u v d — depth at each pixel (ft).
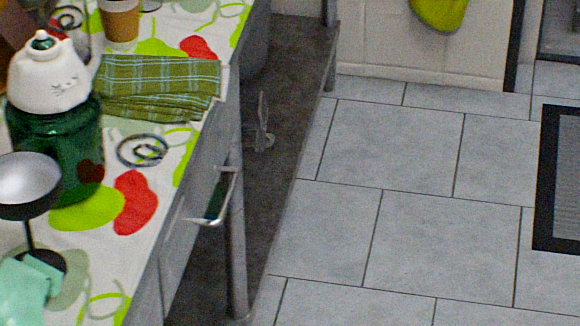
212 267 8.258
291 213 9.640
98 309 4.808
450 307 8.880
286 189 8.850
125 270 4.968
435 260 9.242
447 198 9.767
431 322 8.772
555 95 10.778
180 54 6.100
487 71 10.702
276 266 9.200
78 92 4.958
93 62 6.051
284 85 9.791
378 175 9.979
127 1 5.921
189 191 5.785
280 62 10.027
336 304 8.906
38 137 4.971
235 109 6.579
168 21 6.320
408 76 10.891
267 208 8.698
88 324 4.748
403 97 10.769
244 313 7.892
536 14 10.791
